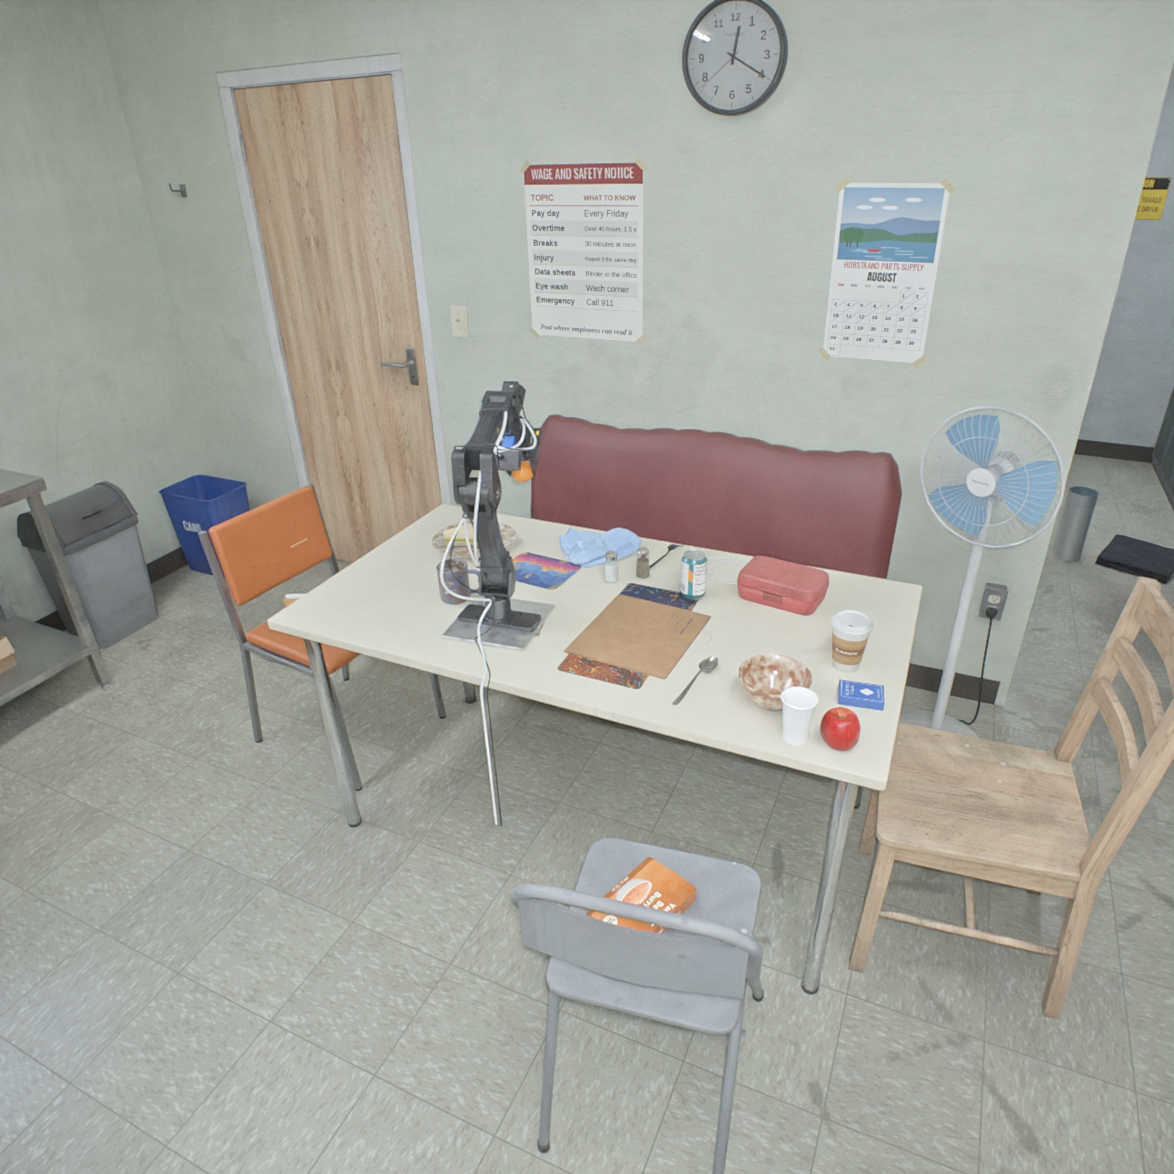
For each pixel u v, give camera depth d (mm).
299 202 3091
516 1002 1871
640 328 2733
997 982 1876
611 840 1715
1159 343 4563
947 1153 1552
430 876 2208
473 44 2531
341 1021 1836
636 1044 1774
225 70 2943
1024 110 2028
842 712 1527
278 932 2054
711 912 1546
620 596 2058
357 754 2666
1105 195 2037
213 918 2094
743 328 2590
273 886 2186
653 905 1522
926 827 1721
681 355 2718
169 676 3091
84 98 3069
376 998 1886
